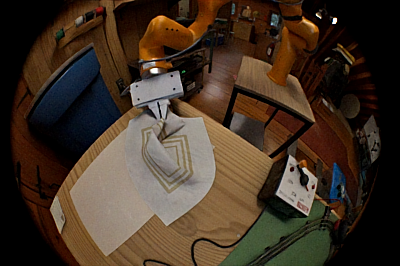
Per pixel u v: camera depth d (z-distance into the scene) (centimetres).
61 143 33.0
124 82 99.1
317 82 115.4
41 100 12.9
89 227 14.2
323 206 15.5
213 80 170.2
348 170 70.7
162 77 26.1
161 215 19.7
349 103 124.1
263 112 136.1
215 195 22.4
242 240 16.2
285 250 11.7
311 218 14.9
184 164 25.9
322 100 135.7
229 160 26.7
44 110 16.1
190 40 24.9
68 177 20.7
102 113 53.0
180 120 30.2
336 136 115.8
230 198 21.9
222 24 219.5
